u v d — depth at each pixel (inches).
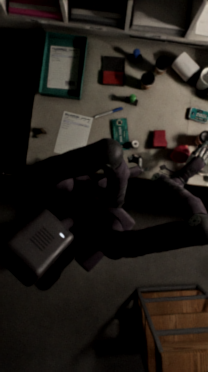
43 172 40.13
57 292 88.92
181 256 90.10
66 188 46.68
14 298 88.58
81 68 55.59
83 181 51.00
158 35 37.13
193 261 90.12
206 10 37.21
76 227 50.40
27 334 88.26
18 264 20.82
